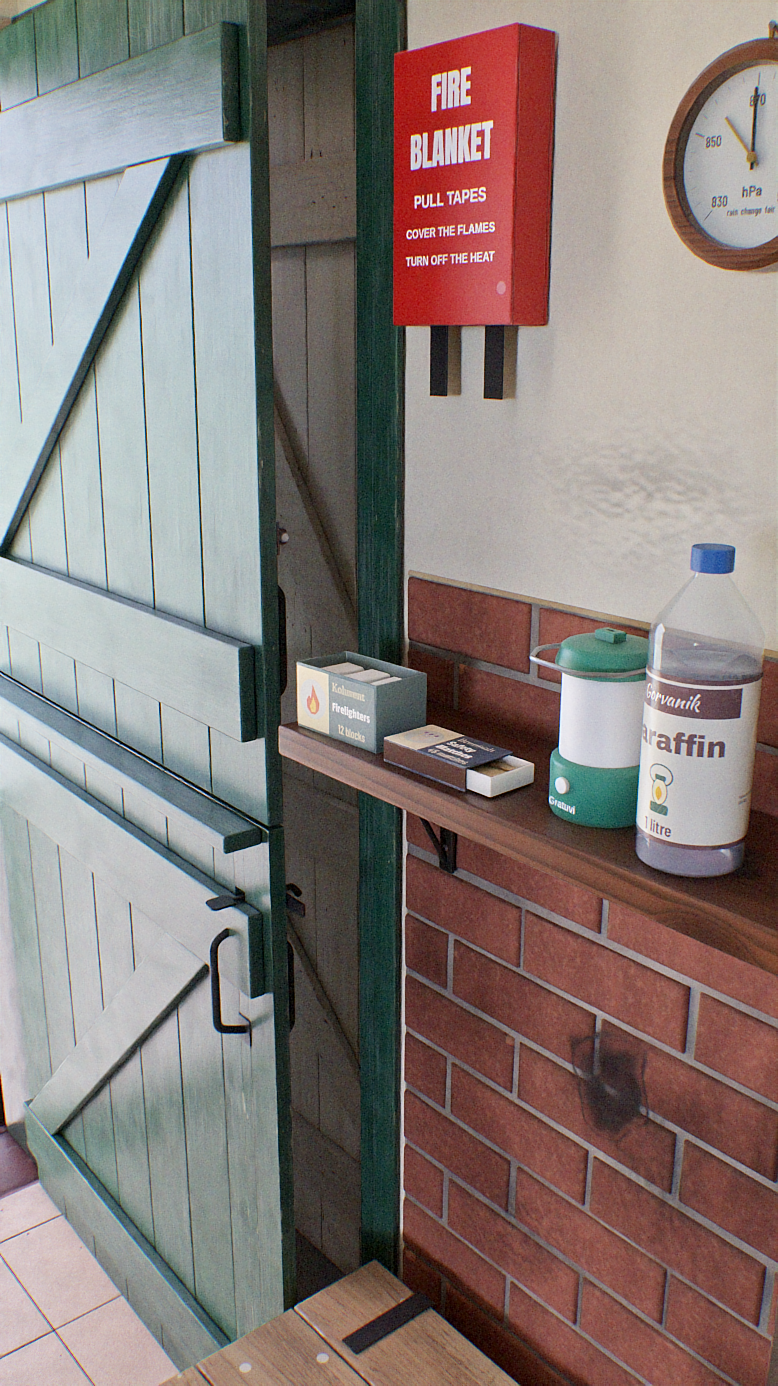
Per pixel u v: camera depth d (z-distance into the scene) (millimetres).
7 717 2013
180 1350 1896
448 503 1300
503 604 1259
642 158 1030
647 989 1198
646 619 1119
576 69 1066
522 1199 1413
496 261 1108
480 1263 1502
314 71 1609
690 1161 1193
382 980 1532
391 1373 1376
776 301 958
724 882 912
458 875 1405
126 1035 1782
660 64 998
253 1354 1401
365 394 1366
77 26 1410
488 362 1171
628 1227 1280
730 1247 1174
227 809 1430
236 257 1217
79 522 1639
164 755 1550
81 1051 1957
